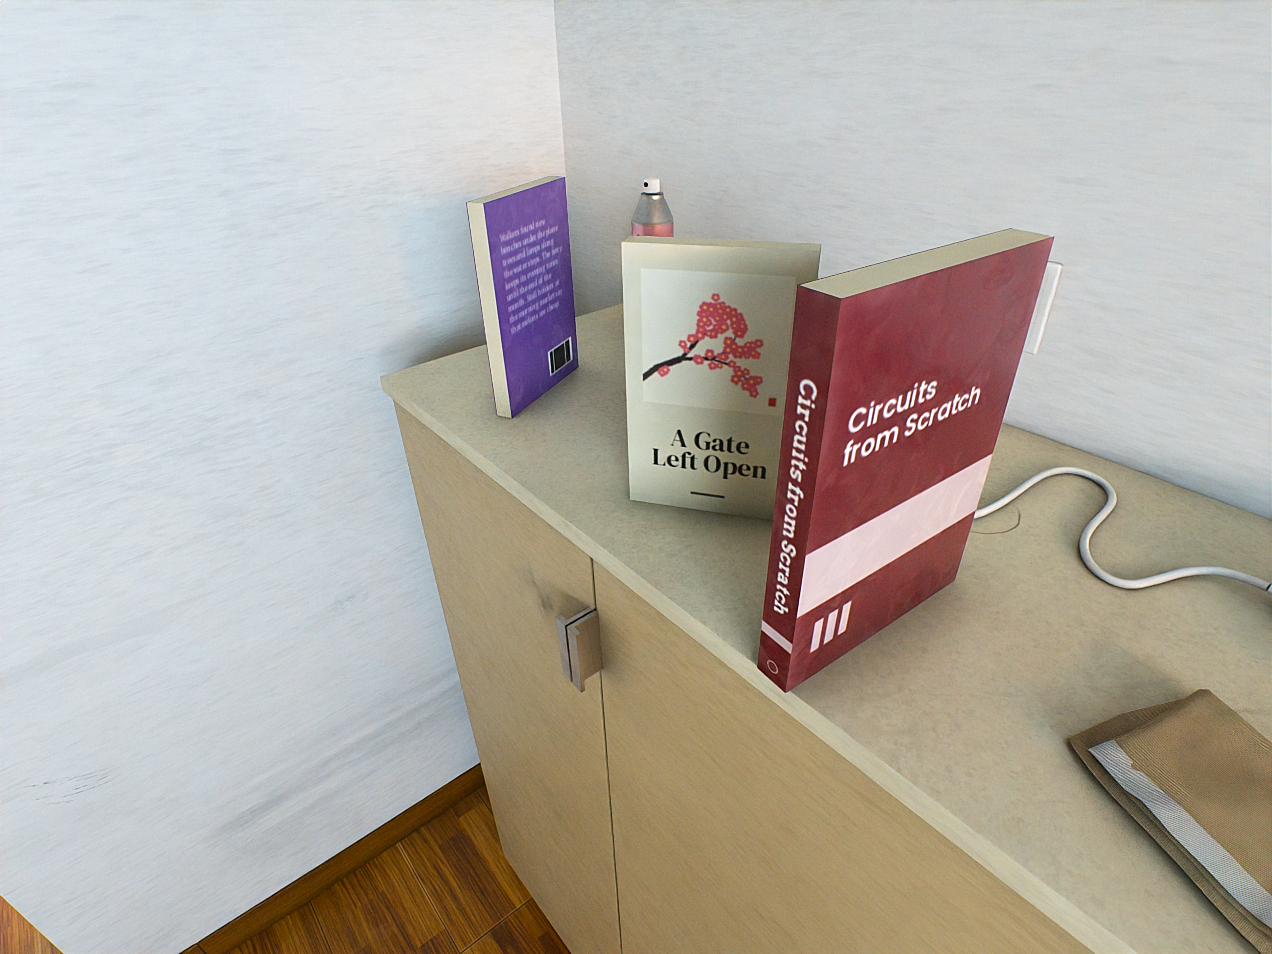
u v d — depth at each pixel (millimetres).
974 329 336
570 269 738
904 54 615
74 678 904
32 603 836
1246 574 441
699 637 450
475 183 990
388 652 1239
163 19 696
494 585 768
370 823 1388
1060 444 617
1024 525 517
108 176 720
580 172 1047
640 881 752
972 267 311
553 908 1179
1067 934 304
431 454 774
